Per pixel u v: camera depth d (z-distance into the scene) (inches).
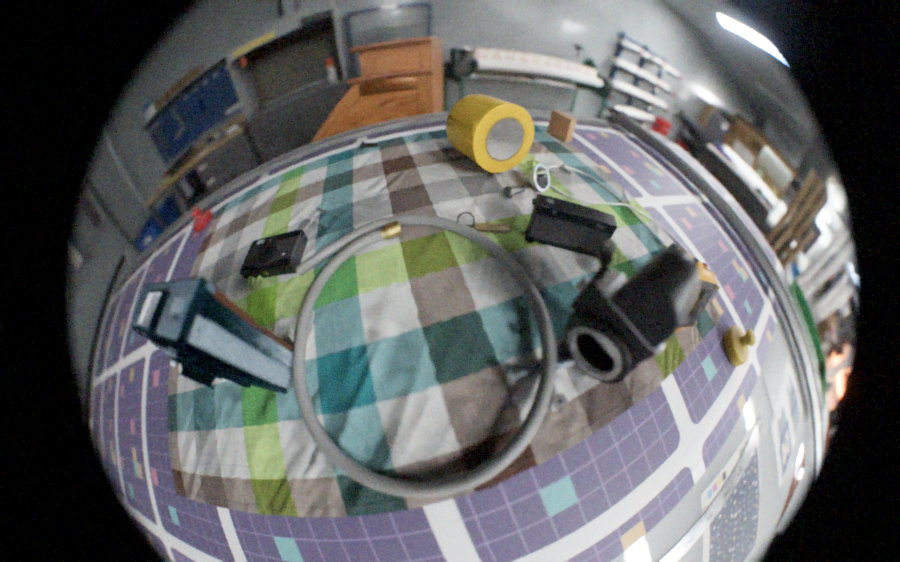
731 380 8.07
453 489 6.31
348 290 10.91
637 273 5.30
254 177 18.19
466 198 14.48
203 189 58.77
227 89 37.37
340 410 8.11
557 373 9.07
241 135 44.33
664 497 5.67
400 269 11.57
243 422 7.13
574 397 8.55
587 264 12.02
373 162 17.21
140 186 31.69
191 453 5.36
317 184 15.94
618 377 7.24
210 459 5.64
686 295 4.28
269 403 7.85
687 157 28.24
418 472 7.12
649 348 5.58
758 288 12.10
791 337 8.79
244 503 5.04
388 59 19.67
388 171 16.32
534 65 61.79
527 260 12.00
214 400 7.33
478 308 10.57
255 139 48.30
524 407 8.40
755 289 11.99
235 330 5.50
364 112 25.68
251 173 17.99
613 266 12.05
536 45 66.80
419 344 9.67
